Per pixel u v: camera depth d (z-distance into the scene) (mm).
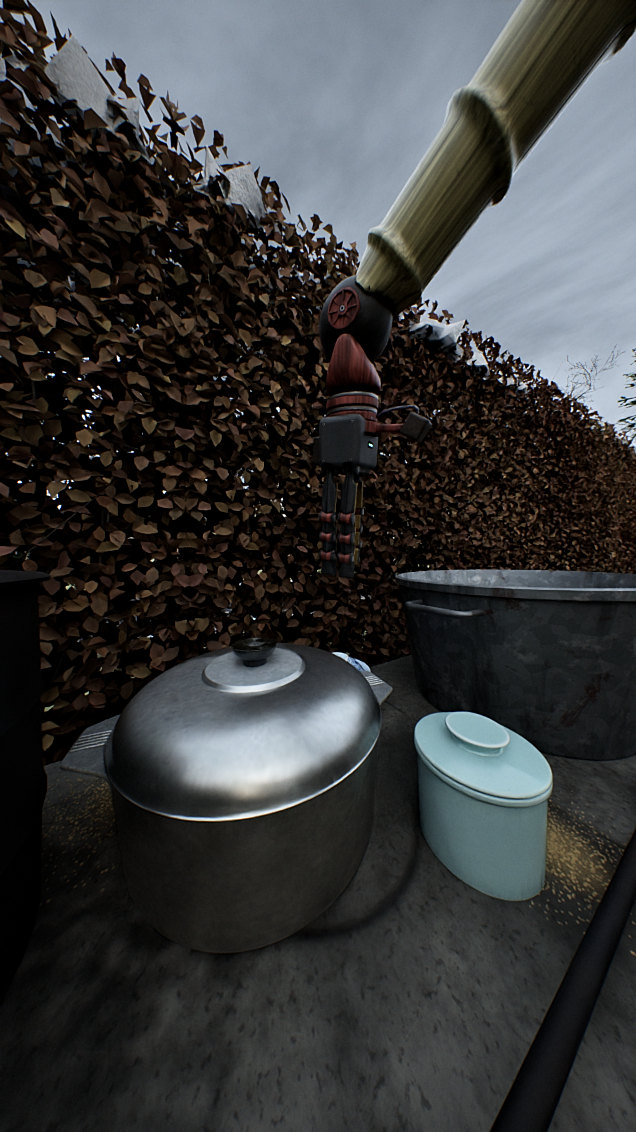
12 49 442
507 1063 136
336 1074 134
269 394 690
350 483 318
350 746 197
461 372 1214
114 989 162
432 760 226
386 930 185
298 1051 141
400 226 240
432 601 406
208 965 171
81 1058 140
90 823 265
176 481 605
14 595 167
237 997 158
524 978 163
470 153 211
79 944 182
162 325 550
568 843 237
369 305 269
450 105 213
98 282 495
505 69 191
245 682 240
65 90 476
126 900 205
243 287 637
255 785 164
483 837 201
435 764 223
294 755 178
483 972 166
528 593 311
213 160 591
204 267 629
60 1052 142
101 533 549
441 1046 141
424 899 201
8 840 159
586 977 147
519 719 347
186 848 161
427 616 422
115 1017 152
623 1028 145
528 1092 115
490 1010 152
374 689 314
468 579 655
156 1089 131
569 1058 125
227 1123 123
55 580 520
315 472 798
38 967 172
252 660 266
